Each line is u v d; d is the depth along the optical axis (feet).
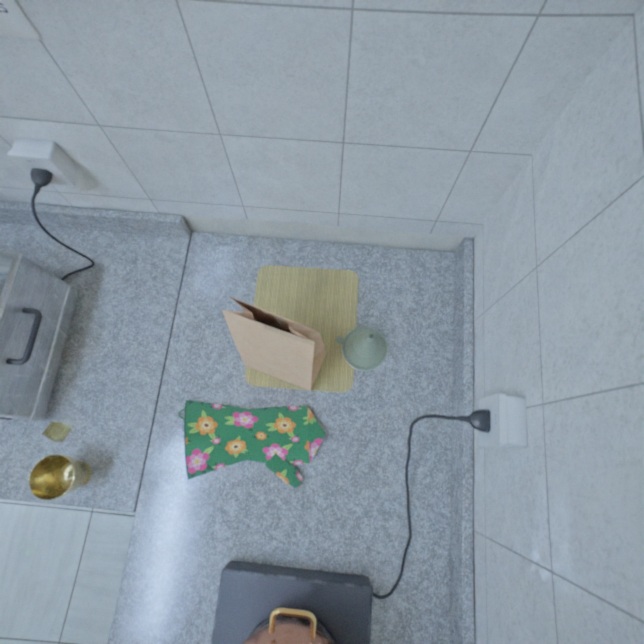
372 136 2.062
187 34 1.646
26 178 2.731
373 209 2.672
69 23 1.666
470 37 1.548
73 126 2.212
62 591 5.116
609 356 1.357
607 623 1.275
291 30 1.586
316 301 3.001
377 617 2.454
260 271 3.075
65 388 2.871
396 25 1.530
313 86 1.814
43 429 2.796
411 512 2.608
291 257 3.109
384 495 2.639
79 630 5.000
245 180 2.510
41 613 5.060
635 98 1.375
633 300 1.275
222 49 1.690
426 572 2.514
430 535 2.569
